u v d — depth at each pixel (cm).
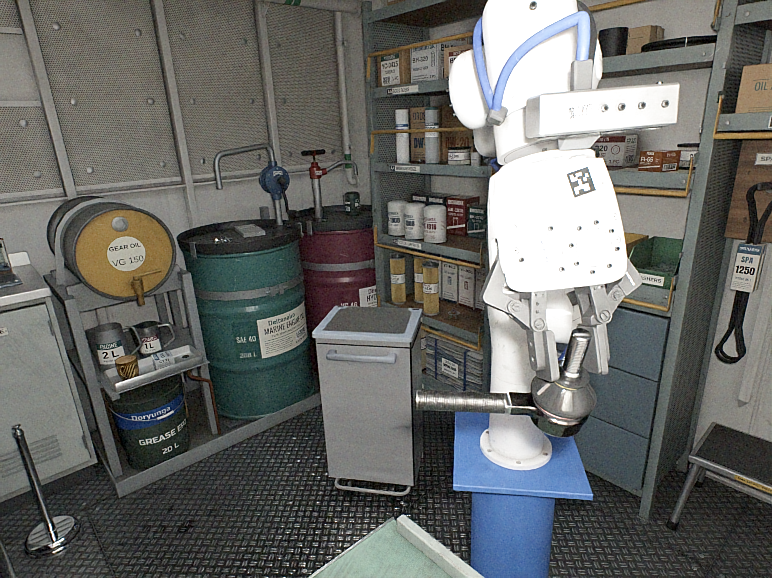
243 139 278.9
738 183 155.9
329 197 330.4
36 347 185.4
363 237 264.8
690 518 180.0
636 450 173.7
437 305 247.3
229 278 224.9
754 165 151.6
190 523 188.0
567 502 190.1
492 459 84.1
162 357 204.7
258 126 283.1
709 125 134.8
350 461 191.1
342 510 191.1
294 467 216.7
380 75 230.7
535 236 37.1
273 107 282.4
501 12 37.5
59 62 215.8
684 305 151.3
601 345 38.1
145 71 238.7
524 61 36.6
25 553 175.2
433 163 220.8
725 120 131.9
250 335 235.1
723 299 179.9
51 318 188.1
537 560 87.9
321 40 297.5
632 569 160.8
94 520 191.6
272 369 244.4
